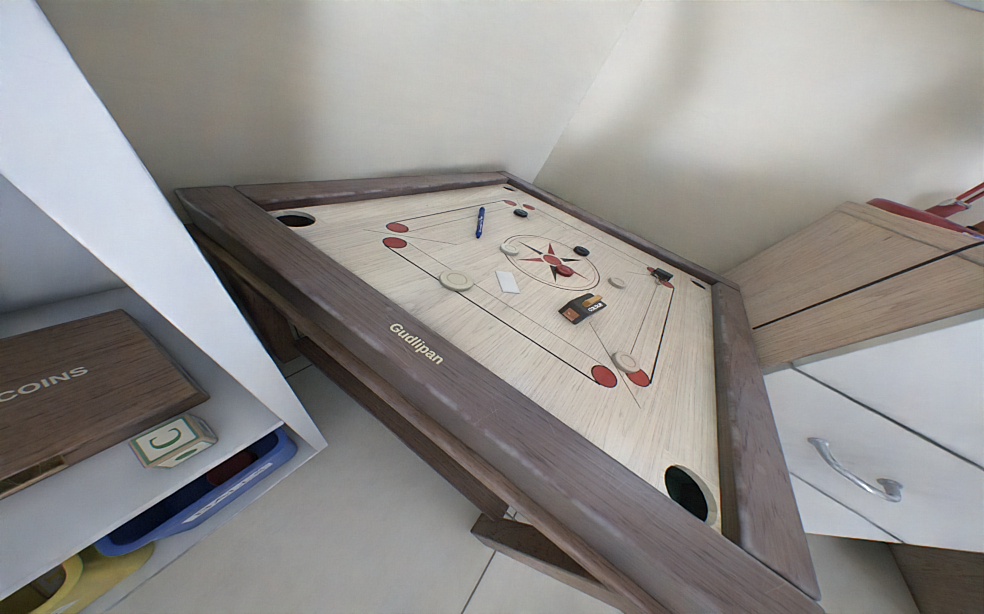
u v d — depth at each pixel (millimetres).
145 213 64
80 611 300
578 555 188
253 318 476
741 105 629
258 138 315
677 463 223
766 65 579
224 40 242
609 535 161
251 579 386
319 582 402
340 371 572
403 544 458
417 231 381
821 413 369
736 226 754
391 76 366
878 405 329
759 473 220
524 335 284
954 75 478
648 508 174
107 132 51
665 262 592
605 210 917
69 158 50
